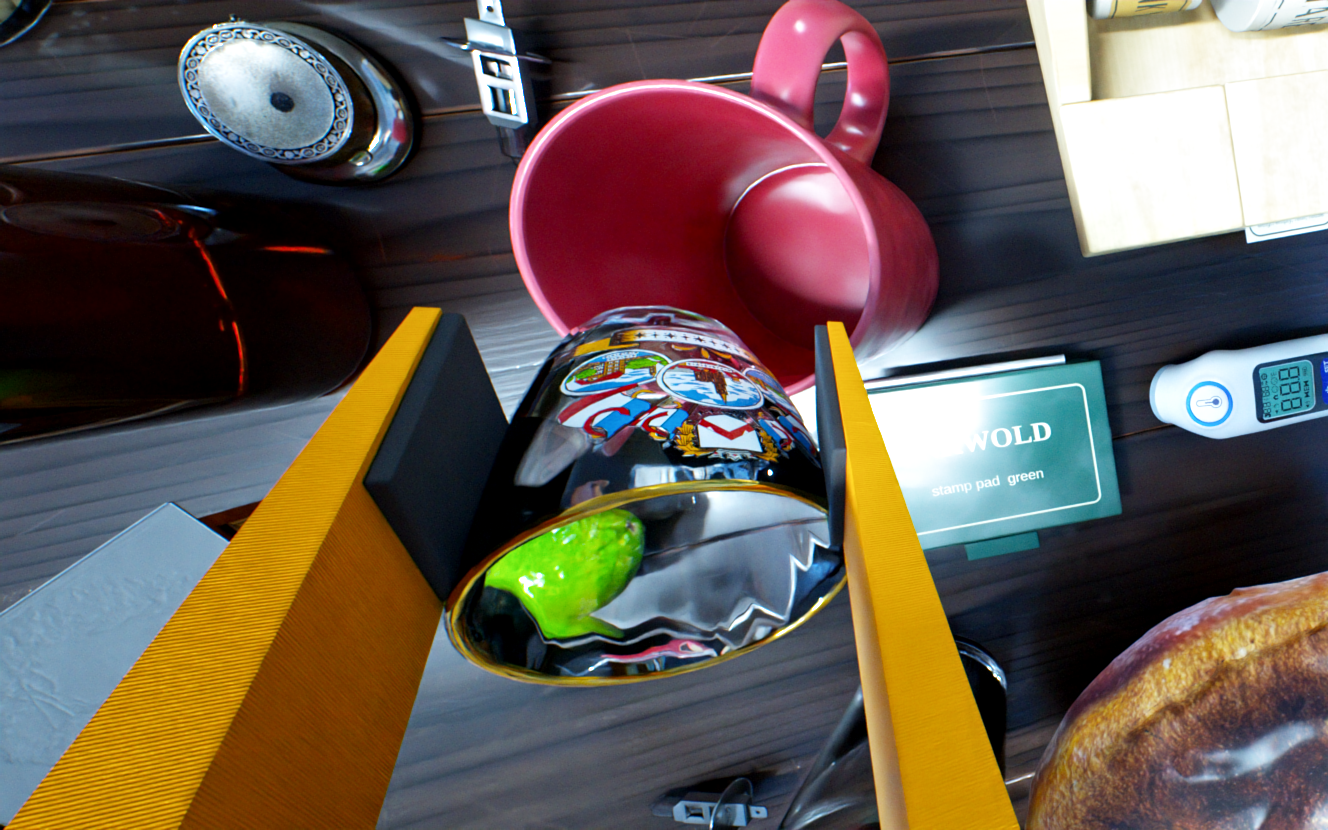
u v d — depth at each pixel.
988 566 0.290
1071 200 0.253
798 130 0.153
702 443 0.092
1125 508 0.299
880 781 0.078
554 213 0.154
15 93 0.187
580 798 0.271
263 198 0.205
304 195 0.207
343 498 0.063
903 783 0.062
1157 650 0.227
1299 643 0.219
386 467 0.068
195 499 0.218
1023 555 0.293
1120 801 0.220
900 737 0.065
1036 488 0.269
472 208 0.218
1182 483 0.303
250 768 0.050
